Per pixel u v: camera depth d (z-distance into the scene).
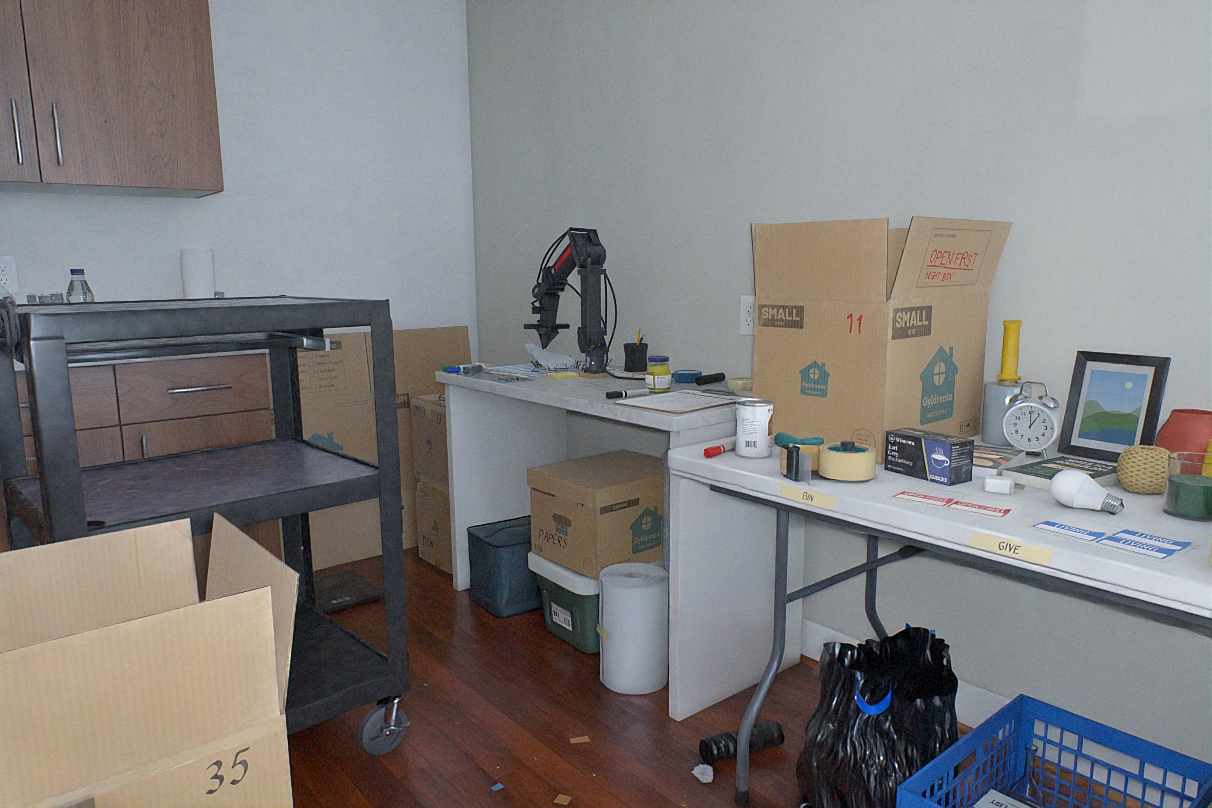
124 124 2.404
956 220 1.602
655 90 2.601
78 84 2.322
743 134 2.350
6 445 1.822
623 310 2.843
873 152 2.041
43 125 2.283
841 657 1.736
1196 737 1.639
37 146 2.291
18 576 1.019
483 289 3.537
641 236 2.729
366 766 1.895
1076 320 1.724
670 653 2.060
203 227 2.874
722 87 2.389
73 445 1.416
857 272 1.587
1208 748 1.625
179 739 0.857
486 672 2.329
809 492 1.450
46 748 0.779
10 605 1.017
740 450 1.677
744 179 2.366
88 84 2.337
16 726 0.760
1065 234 1.721
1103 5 1.619
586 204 2.932
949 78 1.872
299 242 3.087
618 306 2.861
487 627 2.620
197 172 2.541
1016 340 1.739
